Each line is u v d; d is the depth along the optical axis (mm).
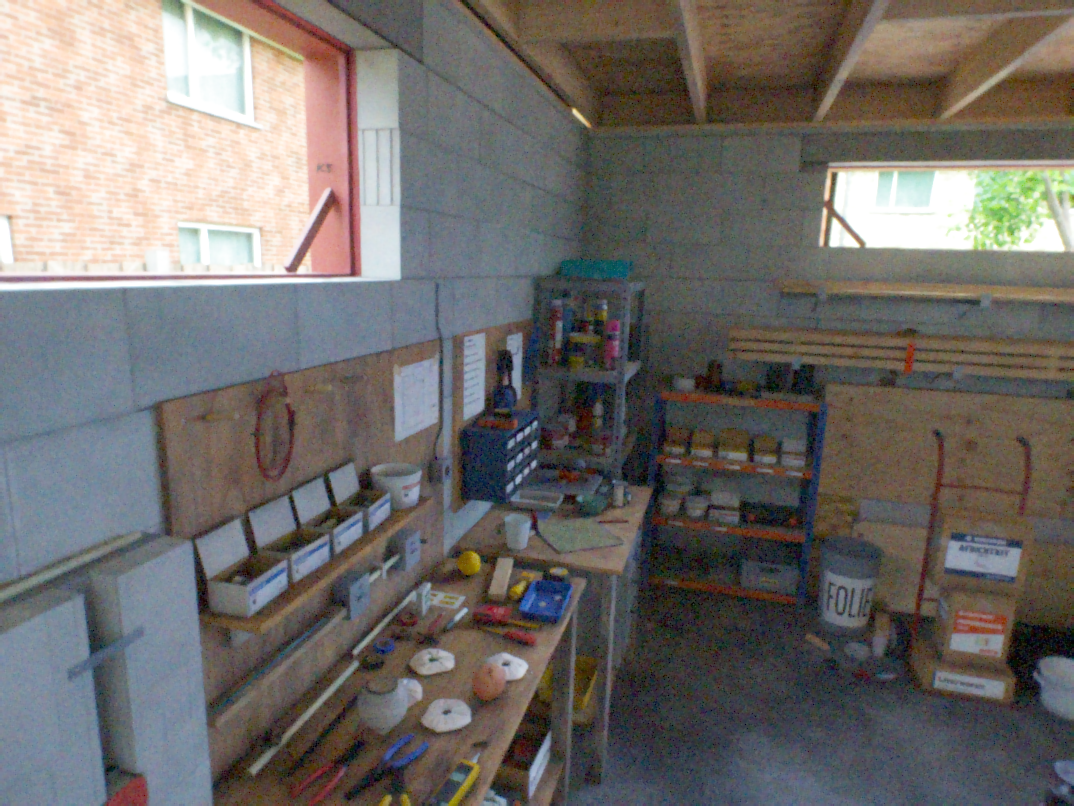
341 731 1482
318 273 1819
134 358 1087
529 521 2456
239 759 1397
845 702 3043
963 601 3051
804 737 2805
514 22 2487
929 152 3612
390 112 1846
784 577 3816
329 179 1919
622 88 3939
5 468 906
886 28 2854
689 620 3713
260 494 1390
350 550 1504
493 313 2713
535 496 2987
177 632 1091
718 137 3879
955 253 3666
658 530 4419
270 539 1389
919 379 3831
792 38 3011
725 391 3796
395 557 1946
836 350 3521
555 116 3338
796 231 3860
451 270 2273
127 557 1034
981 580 3057
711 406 4175
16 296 900
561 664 2239
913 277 3744
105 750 1044
